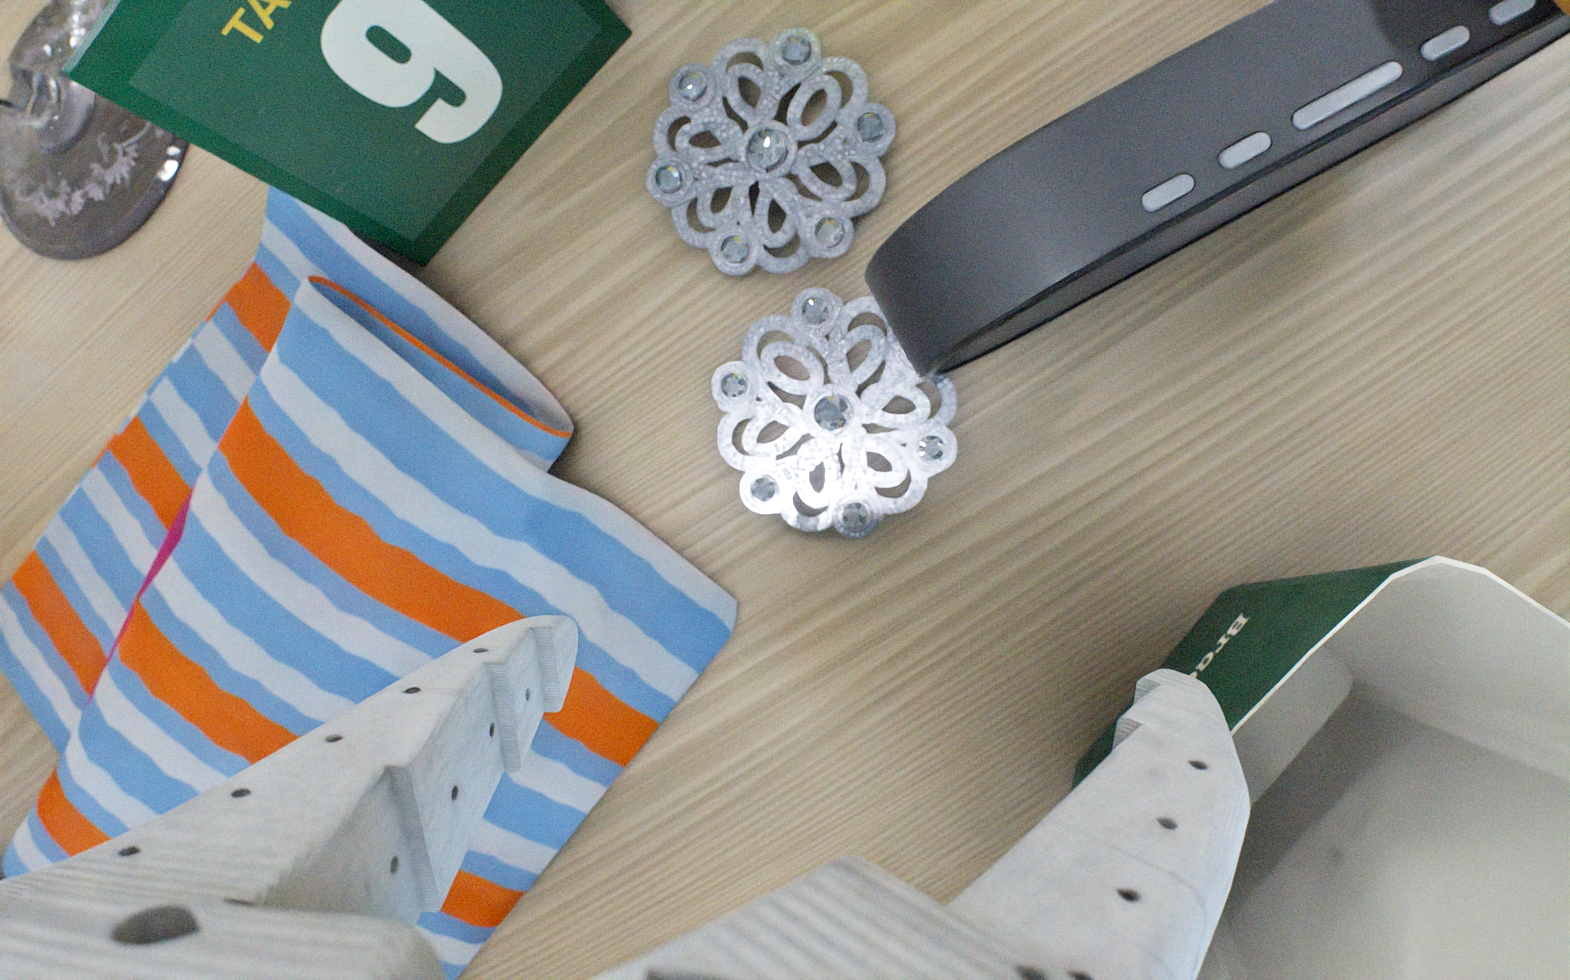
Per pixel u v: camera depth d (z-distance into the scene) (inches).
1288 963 6.24
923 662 8.42
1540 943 4.54
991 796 8.38
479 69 7.79
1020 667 8.28
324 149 7.40
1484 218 7.46
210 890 2.25
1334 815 6.90
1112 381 8.04
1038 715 8.28
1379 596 5.94
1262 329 7.81
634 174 8.62
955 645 8.36
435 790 3.19
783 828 8.71
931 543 8.35
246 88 6.61
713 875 8.84
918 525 8.36
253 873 2.36
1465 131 7.44
